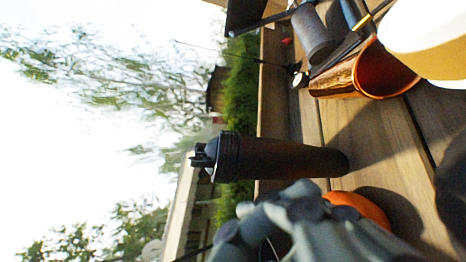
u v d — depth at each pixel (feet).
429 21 0.204
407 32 0.227
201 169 15.724
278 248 0.456
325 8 0.938
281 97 1.215
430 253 0.361
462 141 0.226
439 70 0.282
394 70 0.486
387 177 0.471
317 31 0.739
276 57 1.380
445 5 0.193
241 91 10.786
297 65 1.119
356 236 0.204
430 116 0.399
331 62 0.760
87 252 24.544
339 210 0.259
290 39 1.331
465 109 0.345
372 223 0.225
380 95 0.457
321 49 0.714
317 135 0.819
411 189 0.412
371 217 0.413
